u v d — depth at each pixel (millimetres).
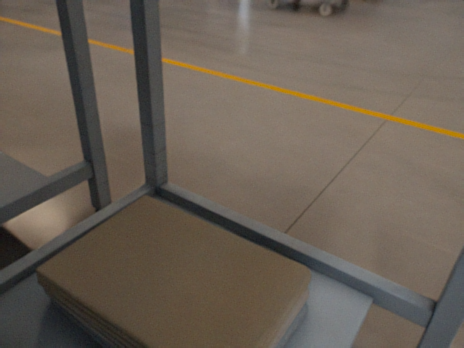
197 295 564
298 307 607
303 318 640
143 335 507
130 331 512
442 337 644
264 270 610
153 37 756
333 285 709
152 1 724
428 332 655
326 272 735
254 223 818
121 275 591
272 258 633
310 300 679
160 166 904
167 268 607
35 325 618
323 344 608
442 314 626
